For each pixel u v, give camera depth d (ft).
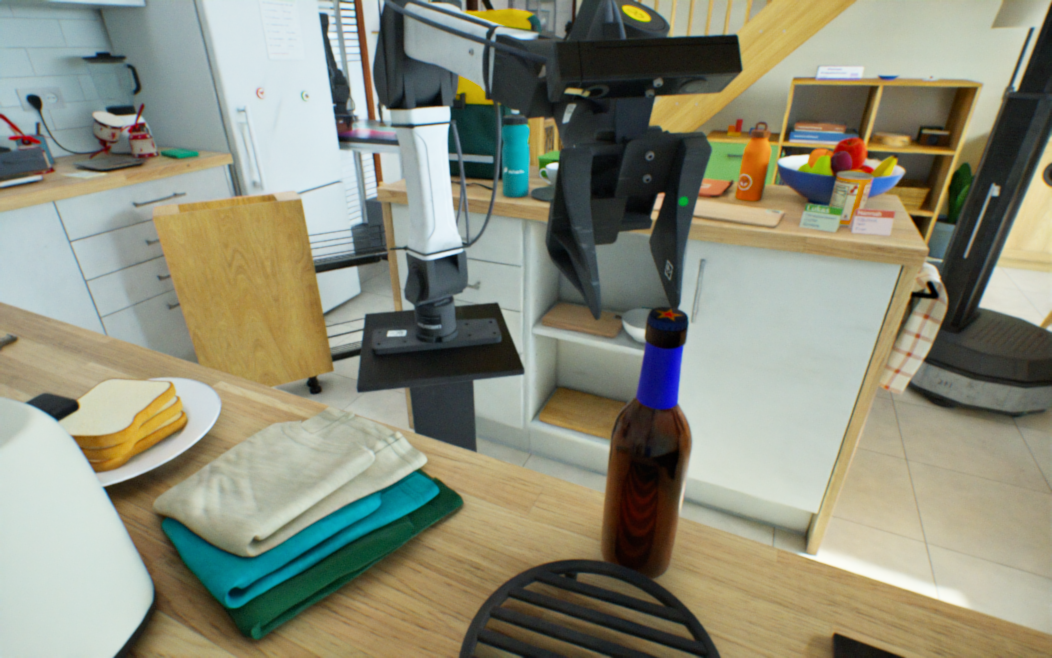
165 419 1.991
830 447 4.609
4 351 2.620
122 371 2.445
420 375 2.550
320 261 7.002
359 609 1.397
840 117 11.437
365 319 3.081
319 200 8.999
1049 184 6.303
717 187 5.153
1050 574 4.915
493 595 1.362
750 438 4.896
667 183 1.386
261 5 7.377
